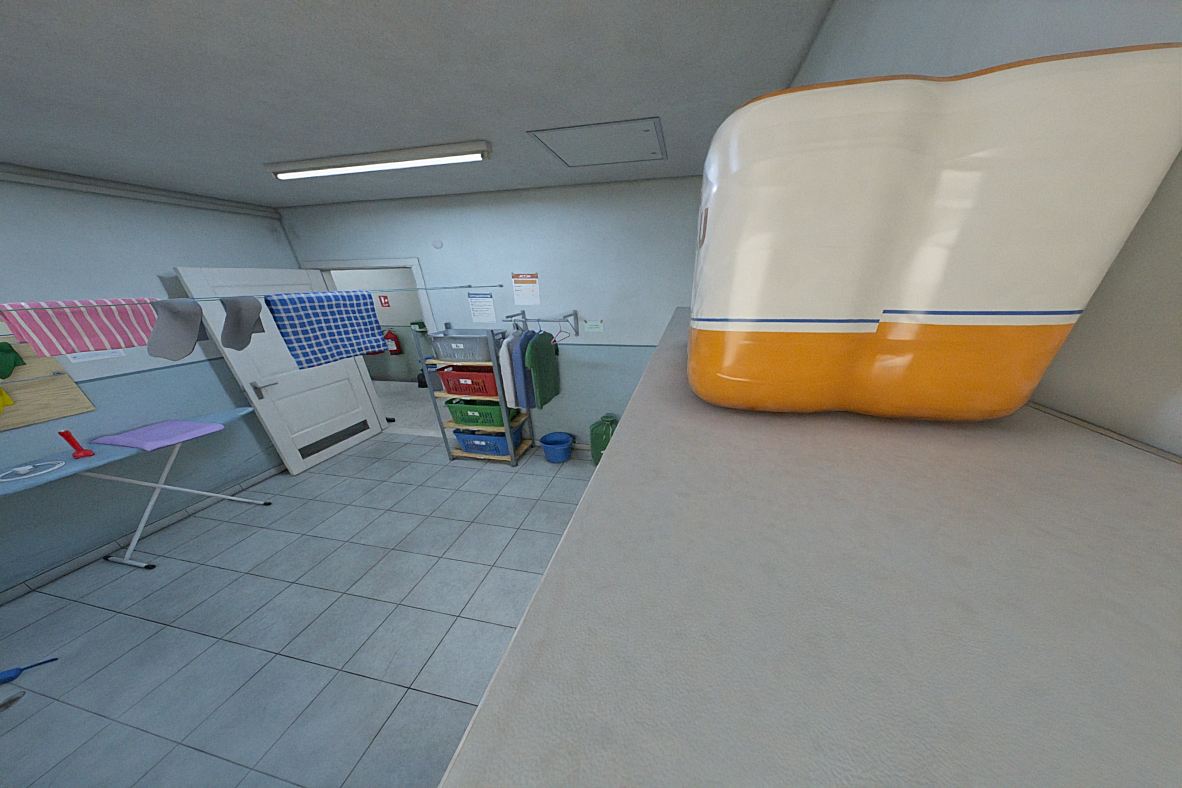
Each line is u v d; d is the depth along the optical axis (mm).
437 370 2848
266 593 1859
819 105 167
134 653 1567
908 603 108
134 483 2048
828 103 166
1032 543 130
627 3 798
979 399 212
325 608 1767
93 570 2032
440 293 2910
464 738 78
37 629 1686
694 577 118
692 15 839
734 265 210
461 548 2146
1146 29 220
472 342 2621
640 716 81
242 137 1485
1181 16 204
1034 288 181
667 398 293
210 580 1948
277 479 2942
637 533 139
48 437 1918
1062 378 252
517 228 2540
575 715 82
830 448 204
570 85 1133
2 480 1647
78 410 1997
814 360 221
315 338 1400
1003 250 177
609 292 2616
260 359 2679
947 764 72
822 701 83
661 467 187
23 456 1849
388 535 2268
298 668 1494
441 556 2087
